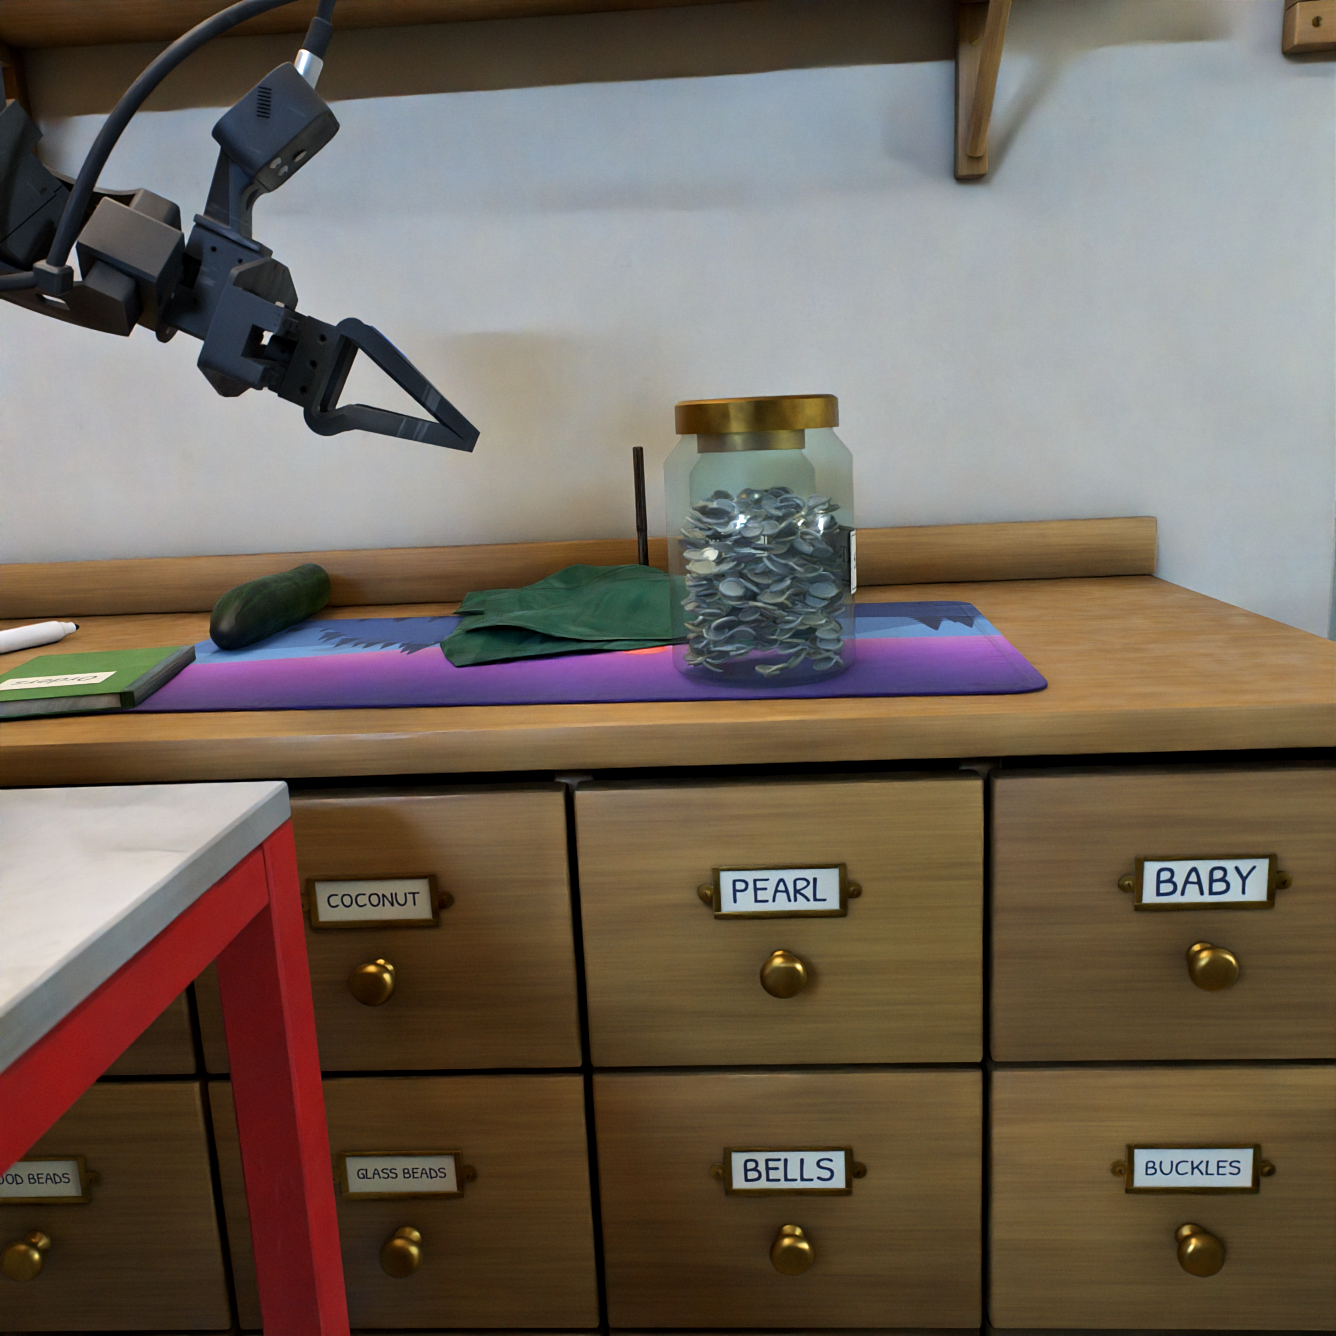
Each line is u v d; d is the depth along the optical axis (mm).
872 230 888
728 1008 558
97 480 958
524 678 626
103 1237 602
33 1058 306
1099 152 868
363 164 897
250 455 947
